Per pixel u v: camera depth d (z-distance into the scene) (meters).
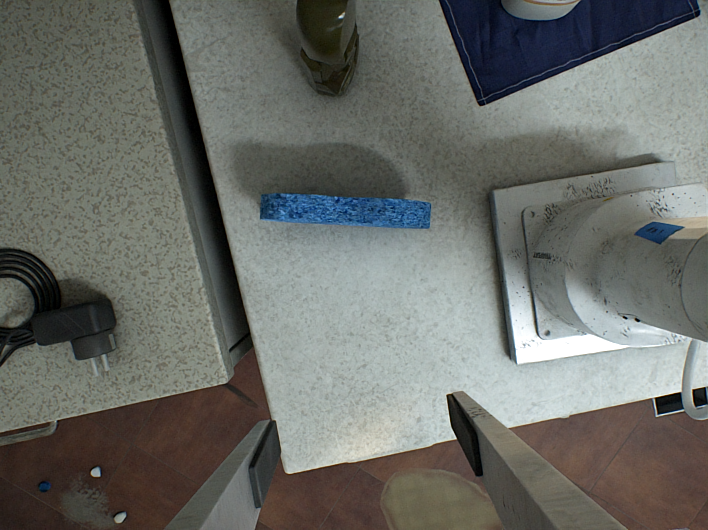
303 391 0.466
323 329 0.460
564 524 0.071
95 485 1.366
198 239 0.458
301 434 0.469
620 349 0.457
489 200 0.448
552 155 0.443
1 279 0.447
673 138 0.440
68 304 0.448
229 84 0.443
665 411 1.329
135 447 1.354
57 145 0.436
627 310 0.332
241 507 0.112
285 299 0.459
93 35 0.427
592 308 0.364
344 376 0.464
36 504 1.374
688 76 0.435
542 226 0.429
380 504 1.355
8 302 0.449
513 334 0.442
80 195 0.439
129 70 0.429
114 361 0.451
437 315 0.457
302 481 1.353
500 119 0.441
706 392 1.312
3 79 0.432
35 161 0.437
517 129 0.442
